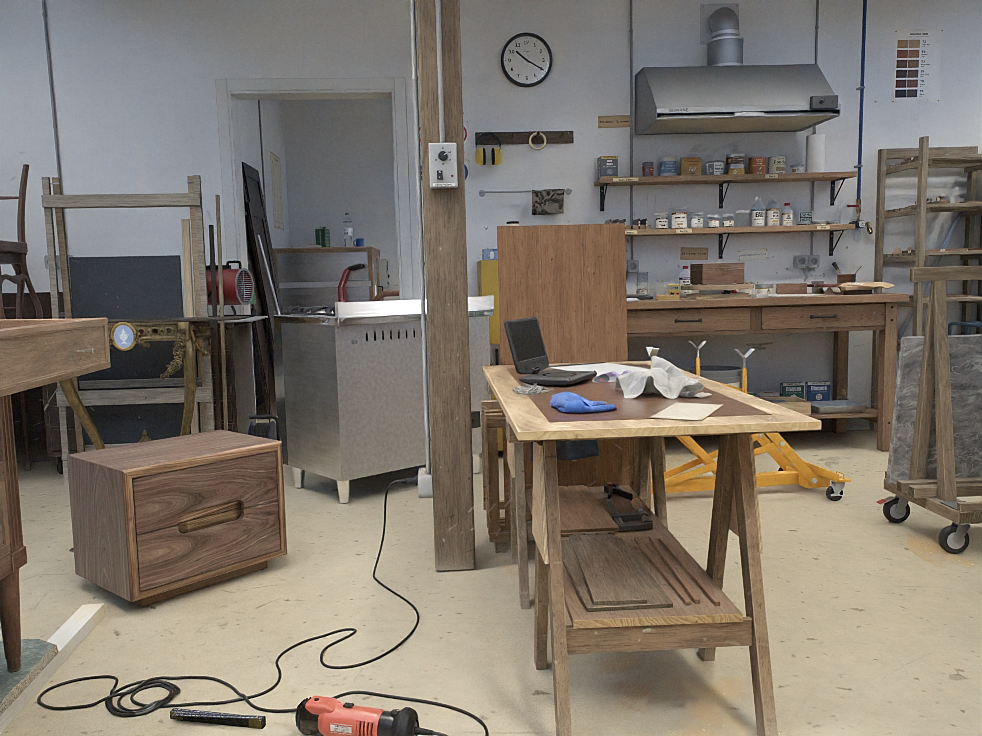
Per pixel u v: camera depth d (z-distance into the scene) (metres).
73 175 4.885
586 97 5.004
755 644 1.851
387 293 7.340
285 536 3.001
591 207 5.074
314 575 2.928
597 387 2.315
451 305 2.827
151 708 2.030
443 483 2.890
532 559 3.033
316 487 4.170
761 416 1.802
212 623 2.543
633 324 4.513
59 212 4.285
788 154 5.109
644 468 2.872
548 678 2.140
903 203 5.181
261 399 7.081
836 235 5.179
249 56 4.870
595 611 1.873
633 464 3.222
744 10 5.003
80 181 4.891
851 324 4.582
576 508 2.621
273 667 2.243
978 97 5.138
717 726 1.901
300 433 4.002
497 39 4.939
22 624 2.585
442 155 2.715
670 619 1.841
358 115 8.616
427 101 2.751
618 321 3.152
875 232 5.167
